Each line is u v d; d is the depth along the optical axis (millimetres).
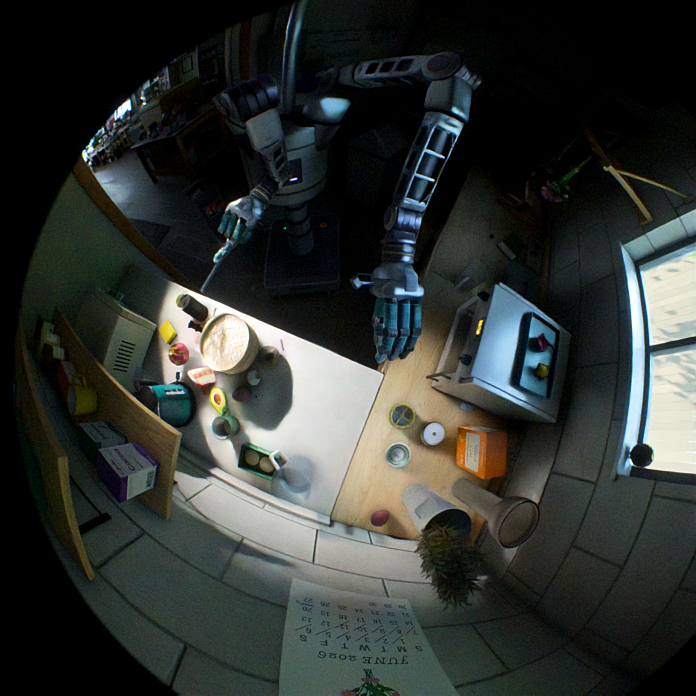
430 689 148
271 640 183
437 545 496
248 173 1185
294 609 290
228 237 593
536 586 485
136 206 1132
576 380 755
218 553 331
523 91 1107
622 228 619
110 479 169
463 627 359
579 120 882
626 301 593
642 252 574
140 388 468
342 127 1601
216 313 743
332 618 306
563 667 142
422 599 466
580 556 426
